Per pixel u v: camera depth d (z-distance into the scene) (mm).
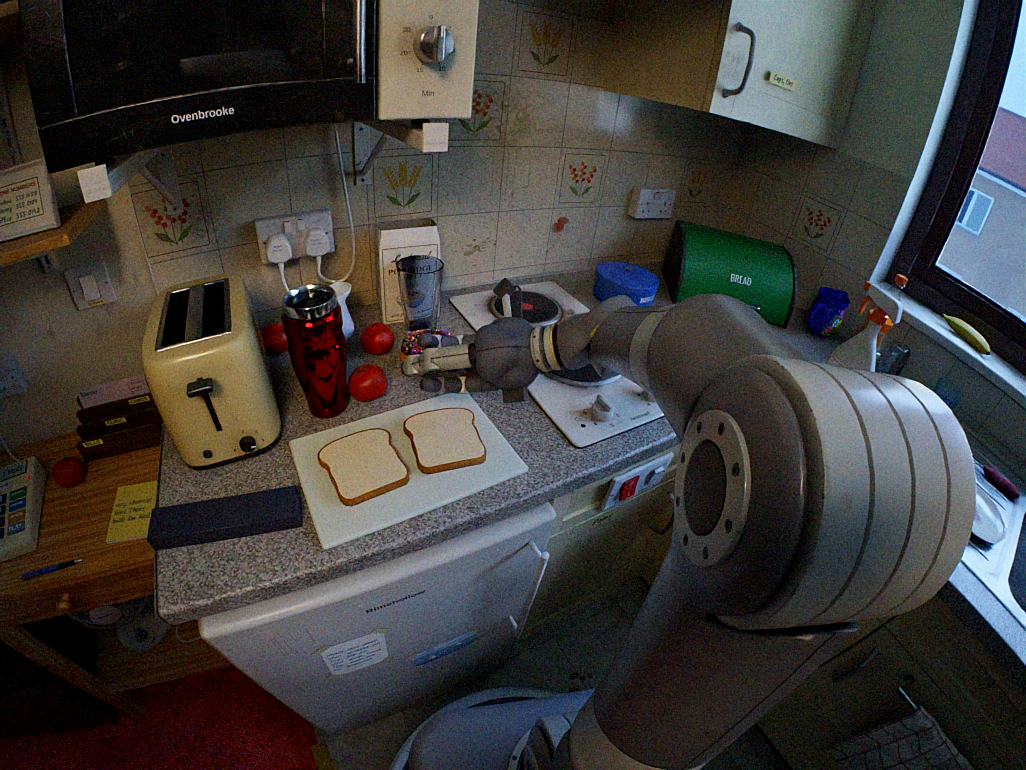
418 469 609
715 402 159
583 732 257
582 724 263
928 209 871
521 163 939
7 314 580
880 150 843
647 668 190
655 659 183
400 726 1004
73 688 721
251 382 542
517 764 422
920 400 120
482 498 591
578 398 763
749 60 608
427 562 567
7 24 274
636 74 806
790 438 115
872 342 711
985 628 412
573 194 1052
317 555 498
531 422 716
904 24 649
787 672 137
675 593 171
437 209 919
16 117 426
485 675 1141
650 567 1242
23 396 673
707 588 143
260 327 874
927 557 102
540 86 840
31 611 526
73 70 254
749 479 126
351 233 843
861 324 1026
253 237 769
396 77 405
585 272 1205
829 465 105
